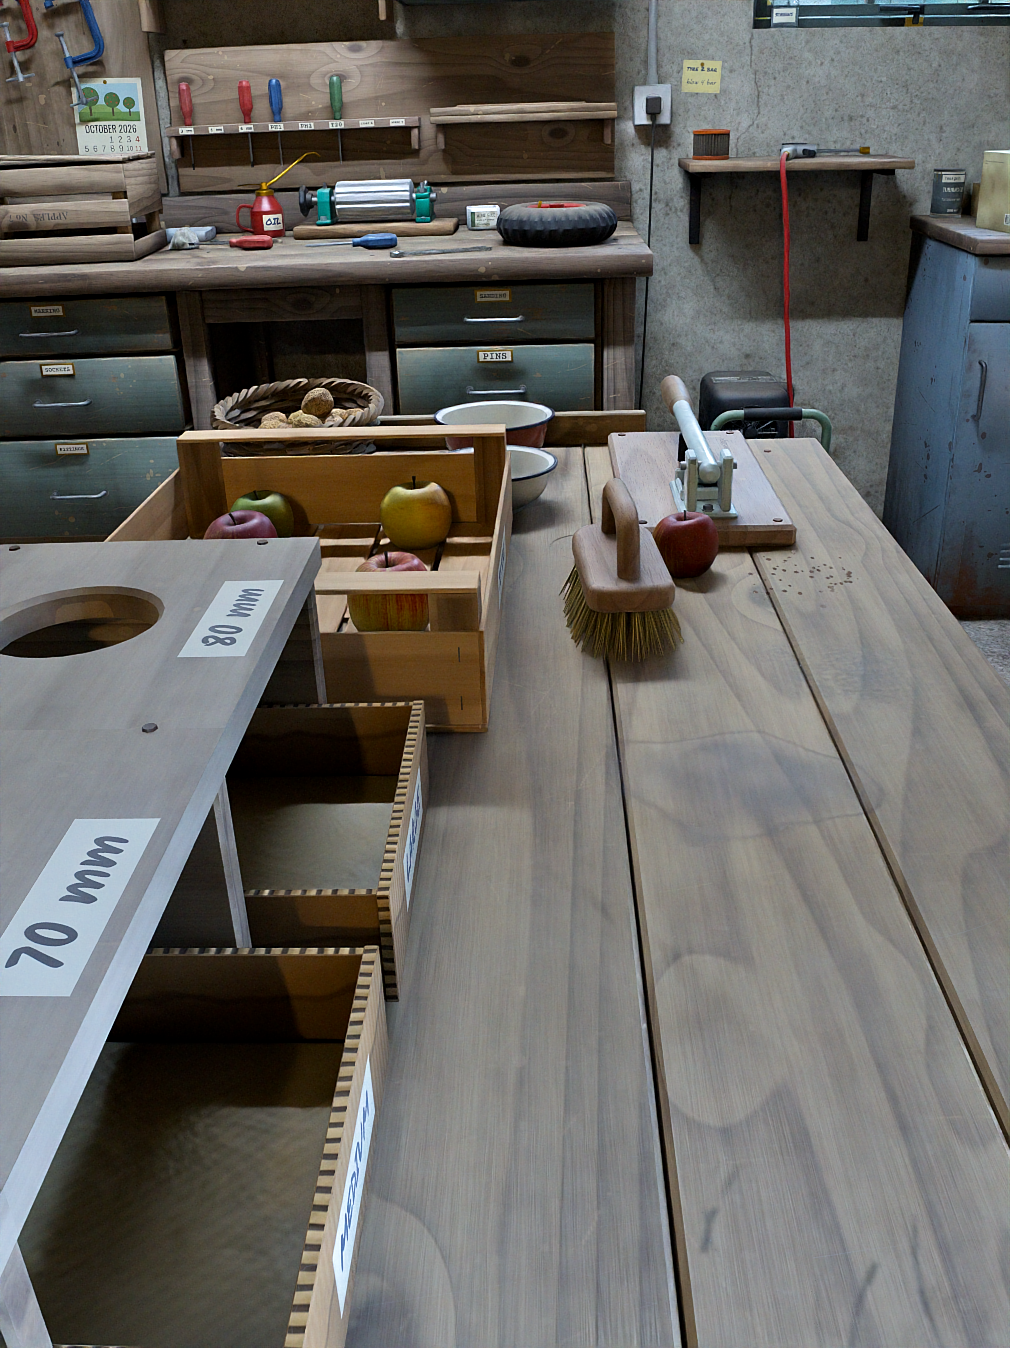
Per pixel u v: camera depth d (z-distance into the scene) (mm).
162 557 642
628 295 2406
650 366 3093
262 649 531
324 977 489
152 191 2598
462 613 732
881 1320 394
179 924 499
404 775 608
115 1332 378
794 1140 465
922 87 2785
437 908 606
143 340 2451
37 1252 406
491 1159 462
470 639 736
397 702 682
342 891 522
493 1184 451
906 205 2903
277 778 691
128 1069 485
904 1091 486
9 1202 272
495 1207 441
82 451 2556
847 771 724
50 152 2864
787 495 1193
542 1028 526
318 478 1106
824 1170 452
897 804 680
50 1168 439
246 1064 486
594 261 2336
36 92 2805
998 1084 487
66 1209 423
